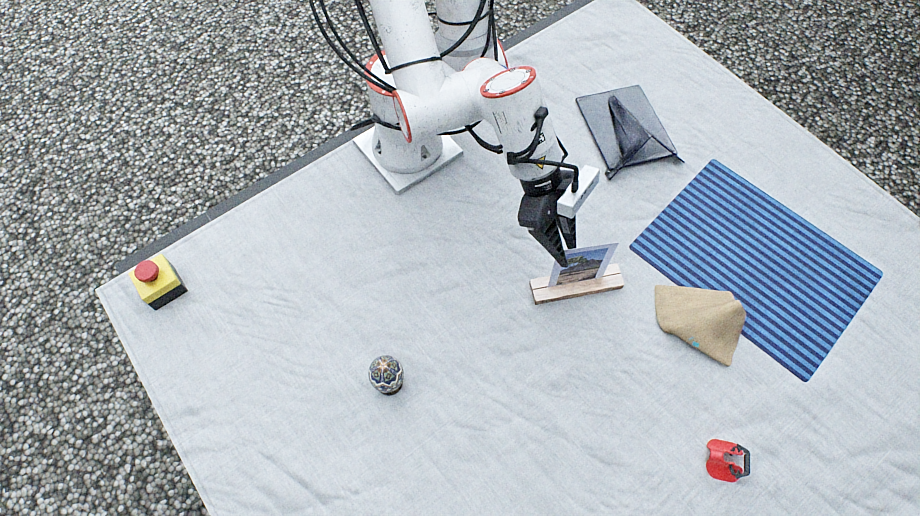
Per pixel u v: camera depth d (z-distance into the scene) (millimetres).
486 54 1061
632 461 966
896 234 1154
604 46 1400
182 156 2364
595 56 1385
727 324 1013
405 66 845
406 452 978
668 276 1118
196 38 2674
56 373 1954
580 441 982
